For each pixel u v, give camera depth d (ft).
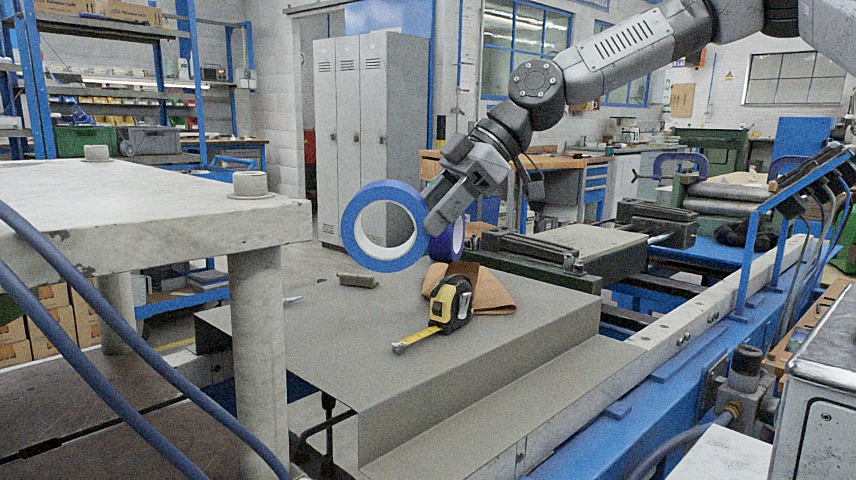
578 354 2.790
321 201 16.077
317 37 23.017
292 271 13.941
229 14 20.216
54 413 1.930
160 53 12.295
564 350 2.795
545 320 2.643
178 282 10.331
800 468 1.205
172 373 1.104
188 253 1.183
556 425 2.250
